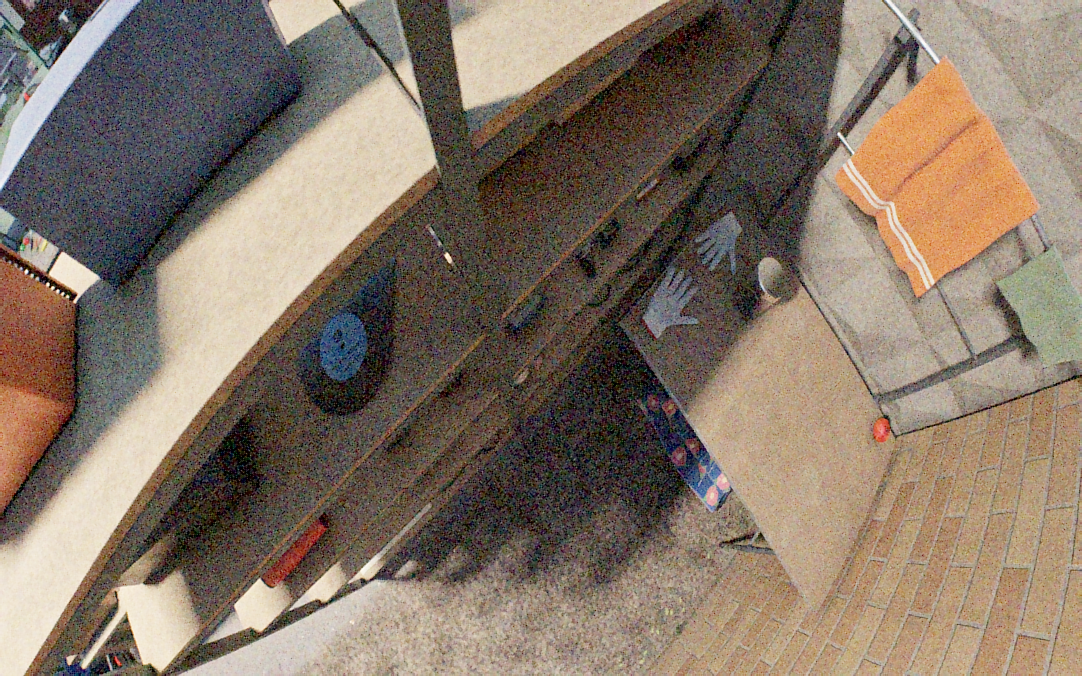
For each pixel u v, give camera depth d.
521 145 0.643
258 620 0.717
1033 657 0.228
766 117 1.051
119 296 0.239
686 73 0.723
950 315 0.717
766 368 1.067
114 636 0.869
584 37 0.305
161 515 0.229
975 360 0.619
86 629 0.672
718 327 1.102
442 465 1.185
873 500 0.967
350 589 1.276
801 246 1.152
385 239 0.275
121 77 0.154
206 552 0.461
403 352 0.559
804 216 1.096
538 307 0.912
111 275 0.222
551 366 1.274
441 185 0.285
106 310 0.235
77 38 0.139
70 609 0.162
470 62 0.295
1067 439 0.333
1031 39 0.278
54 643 0.153
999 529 0.433
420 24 0.177
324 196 0.260
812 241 1.098
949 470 0.693
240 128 0.262
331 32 0.315
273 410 0.531
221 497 0.433
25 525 0.168
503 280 0.591
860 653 0.637
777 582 1.175
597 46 0.305
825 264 1.093
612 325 1.714
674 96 0.702
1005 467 0.490
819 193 1.006
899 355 0.955
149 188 0.219
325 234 0.251
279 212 0.257
